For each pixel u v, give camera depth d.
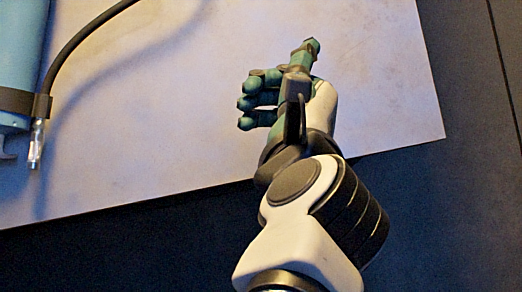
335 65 1.320
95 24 1.273
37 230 1.913
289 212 0.869
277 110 1.114
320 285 0.830
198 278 2.150
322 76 1.318
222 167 1.307
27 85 1.264
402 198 2.172
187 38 1.319
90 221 1.917
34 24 1.267
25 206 1.298
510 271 2.164
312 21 1.324
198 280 2.150
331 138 0.979
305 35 1.322
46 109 1.267
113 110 1.310
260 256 0.850
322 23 1.324
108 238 2.153
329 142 0.972
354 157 1.328
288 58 1.319
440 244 2.166
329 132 1.013
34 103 1.272
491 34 2.202
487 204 2.174
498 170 2.180
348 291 0.845
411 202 2.171
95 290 2.144
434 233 2.167
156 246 2.154
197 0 1.323
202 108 1.312
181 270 2.151
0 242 2.148
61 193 1.300
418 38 1.325
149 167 1.305
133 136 1.308
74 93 1.310
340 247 0.877
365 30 1.324
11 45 1.255
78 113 1.309
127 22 1.319
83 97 1.310
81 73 1.313
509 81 2.195
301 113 0.903
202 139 1.309
